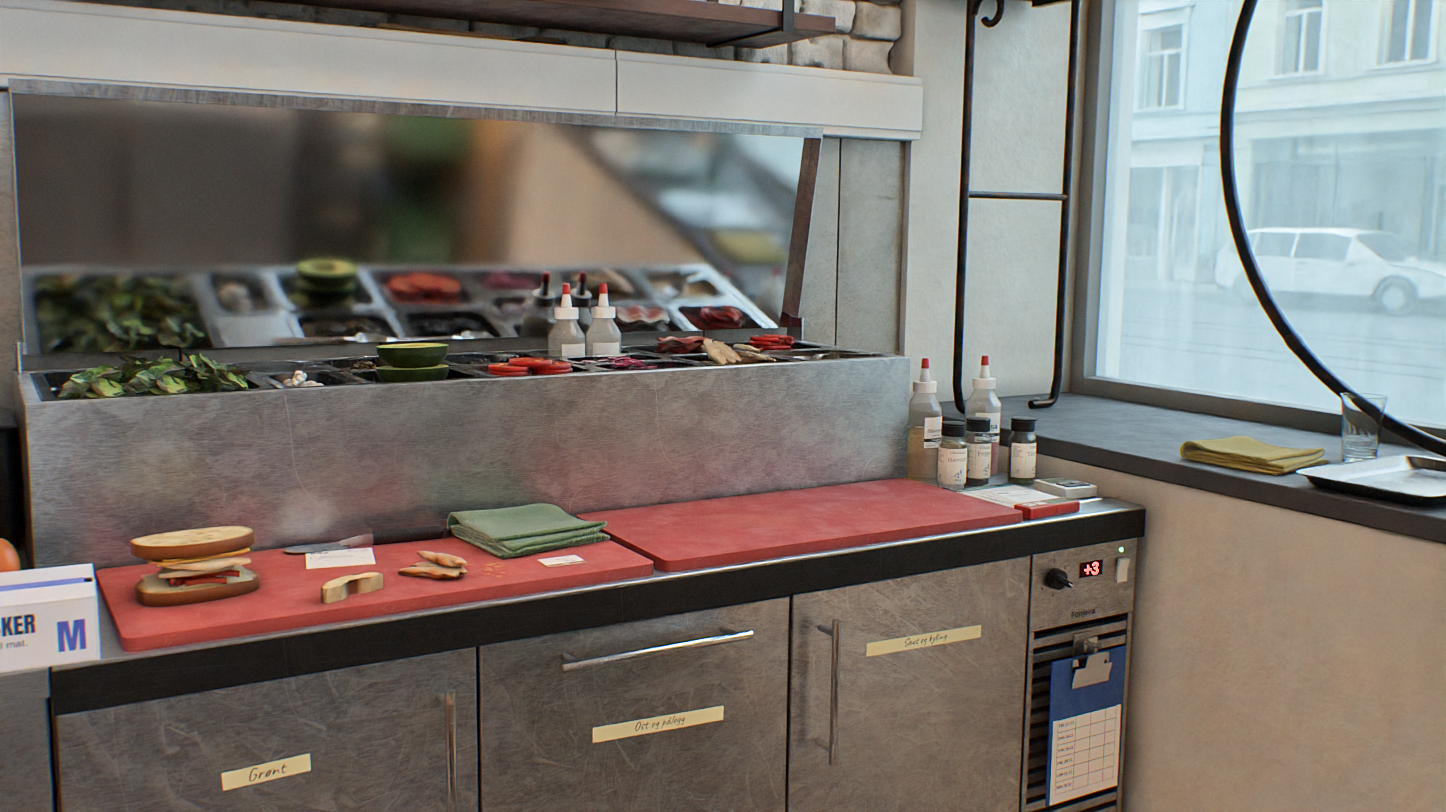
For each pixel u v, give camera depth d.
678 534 1.708
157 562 1.359
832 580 1.689
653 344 2.288
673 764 1.611
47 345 1.764
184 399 1.539
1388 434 2.185
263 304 1.895
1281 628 1.819
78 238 1.741
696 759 1.628
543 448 1.790
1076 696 1.952
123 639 1.263
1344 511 1.720
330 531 1.650
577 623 1.500
